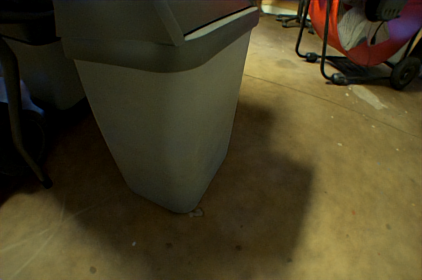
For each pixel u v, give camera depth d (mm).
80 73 311
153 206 527
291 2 2056
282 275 418
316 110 860
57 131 696
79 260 397
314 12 957
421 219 506
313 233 491
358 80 1137
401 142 759
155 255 438
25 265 374
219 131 483
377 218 513
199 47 234
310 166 646
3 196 485
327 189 587
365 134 776
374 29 1025
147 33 212
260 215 527
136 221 493
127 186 561
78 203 504
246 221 514
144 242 457
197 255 448
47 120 740
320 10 900
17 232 421
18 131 399
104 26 224
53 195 508
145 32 212
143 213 510
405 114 927
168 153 355
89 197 523
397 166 659
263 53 1253
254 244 472
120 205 519
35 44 478
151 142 352
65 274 370
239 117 793
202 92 313
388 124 843
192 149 368
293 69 1124
